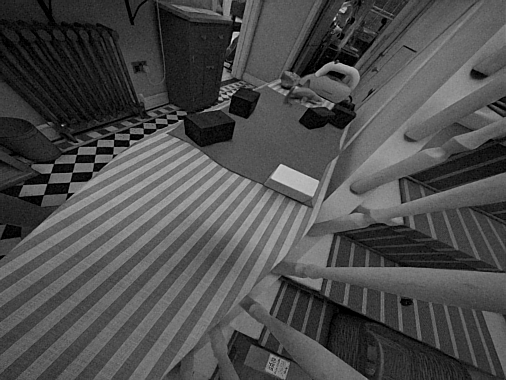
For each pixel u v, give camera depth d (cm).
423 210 18.0
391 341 57.6
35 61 81.5
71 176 102.1
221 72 170.3
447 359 47.4
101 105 119.4
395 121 35.4
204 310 16.6
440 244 36.6
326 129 49.1
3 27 64.8
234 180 27.7
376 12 602.9
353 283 18.6
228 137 32.1
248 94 37.5
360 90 120.5
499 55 24.1
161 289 16.7
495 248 39.9
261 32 207.6
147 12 108.5
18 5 70.7
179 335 15.1
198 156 28.7
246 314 52.2
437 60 39.8
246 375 48.7
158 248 18.7
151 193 22.4
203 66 145.5
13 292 13.9
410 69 53.0
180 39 118.3
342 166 42.6
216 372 56.4
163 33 119.4
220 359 28.7
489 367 42.7
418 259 48.8
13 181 88.8
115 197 20.8
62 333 13.3
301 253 37.3
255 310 30.5
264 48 220.0
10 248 75.5
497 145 34.5
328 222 29.9
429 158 21.9
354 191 33.0
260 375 49.5
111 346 13.6
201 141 28.4
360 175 32.2
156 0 105.4
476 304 10.4
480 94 21.8
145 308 15.5
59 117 103.9
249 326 50.6
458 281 11.1
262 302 55.3
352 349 44.9
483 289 10.1
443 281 11.8
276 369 51.2
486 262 35.9
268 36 208.1
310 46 248.5
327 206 34.3
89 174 105.8
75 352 12.9
